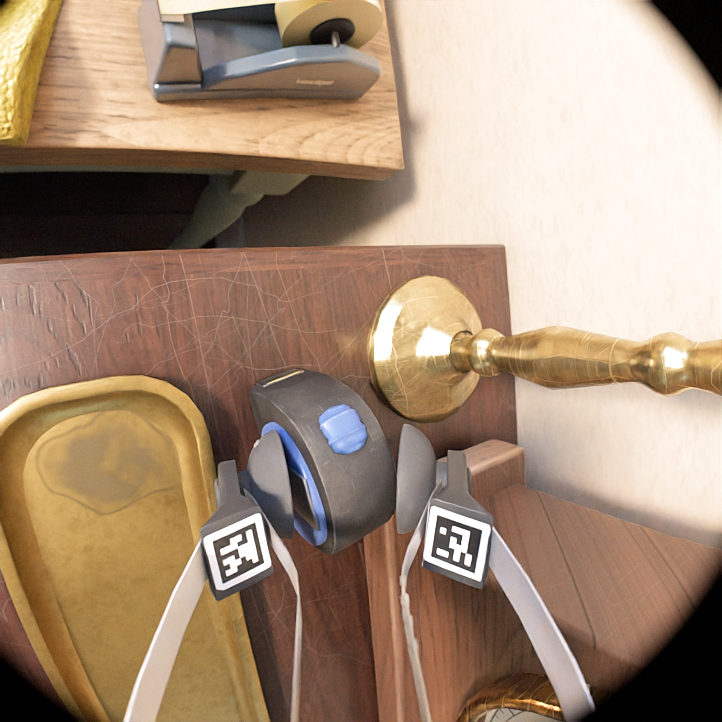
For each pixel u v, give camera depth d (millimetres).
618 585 136
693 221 181
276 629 200
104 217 852
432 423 249
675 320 195
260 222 738
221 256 186
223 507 118
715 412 180
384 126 291
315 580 211
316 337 210
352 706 223
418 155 356
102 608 158
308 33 213
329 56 215
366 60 231
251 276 193
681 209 185
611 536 168
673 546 149
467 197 314
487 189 296
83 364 159
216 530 110
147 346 171
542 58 239
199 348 182
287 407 155
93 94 200
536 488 286
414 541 114
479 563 109
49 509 149
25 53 158
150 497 169
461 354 210
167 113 219
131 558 164
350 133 277
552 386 167
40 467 148
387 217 406
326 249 213
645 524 216
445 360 216
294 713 65
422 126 346
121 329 166
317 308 210
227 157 244
